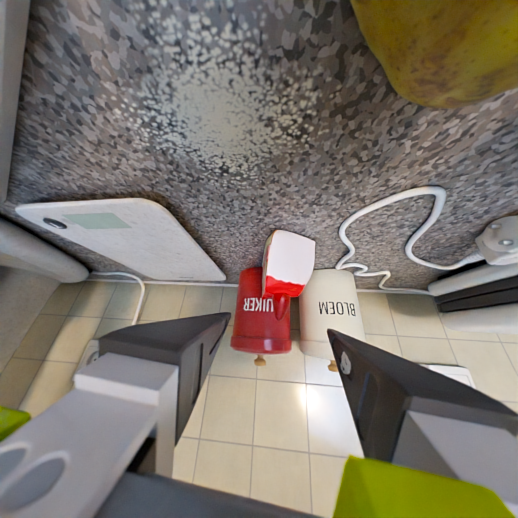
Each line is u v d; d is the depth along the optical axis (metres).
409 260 0.247
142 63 0.080
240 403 0.320
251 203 0.161
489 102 0.085
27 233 0.228
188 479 0.281
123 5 0.066
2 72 0.075
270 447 0.290
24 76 0.087
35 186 0.157
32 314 0.315
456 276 0.256
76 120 0.104
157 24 0.070
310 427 0.298
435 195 0.135
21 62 0.080
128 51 0.077
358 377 0.063
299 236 0.200
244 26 0.068
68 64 0.082
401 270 0.282
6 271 0.277
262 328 0.255
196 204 0.166
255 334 0.252
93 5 0.067
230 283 0.415
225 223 0.192
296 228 0.193
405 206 0.152
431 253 0.225
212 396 0.327
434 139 0.102
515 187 0.128
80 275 0.335
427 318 0.361
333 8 0.064
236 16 0.067
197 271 0.296
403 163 0.117
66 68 0.083
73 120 0.105
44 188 0.159
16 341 0.297
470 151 0.107
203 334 0.063
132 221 0.169
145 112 0.098
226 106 0.092
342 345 0.078
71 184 0.152
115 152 0.122
